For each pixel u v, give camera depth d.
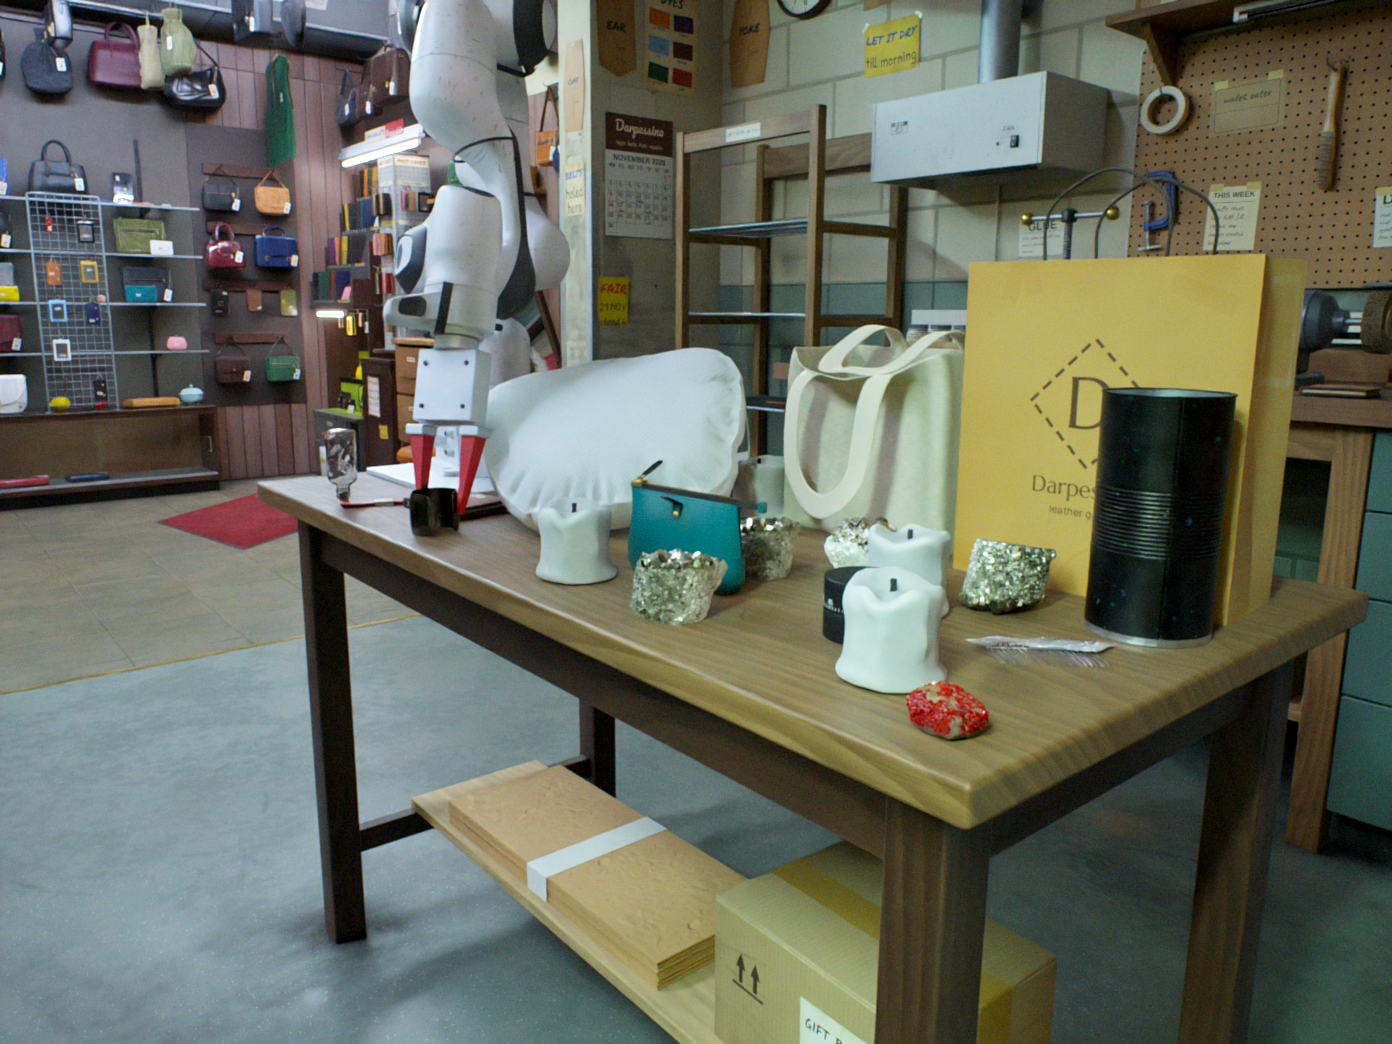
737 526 0.929
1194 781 2.249
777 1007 1.064
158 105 5.618
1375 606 1.815
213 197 5.769
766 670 0.748
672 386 1.217
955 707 0.623
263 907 1.745
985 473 1.013
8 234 5.123
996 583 0.885
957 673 0.744
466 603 1.165
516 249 1.329
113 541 4.506
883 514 1.162
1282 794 2.188
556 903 1.410
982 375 1.002
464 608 1.170
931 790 0.586
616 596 0.940
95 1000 1.503
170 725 2.510
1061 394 0.945
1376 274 2.236
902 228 3.228
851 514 1.196
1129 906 1.768
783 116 3.040
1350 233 2.266
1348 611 0.935
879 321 3.227
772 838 1.998
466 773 2.270
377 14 5.854
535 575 1.013
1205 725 0.910
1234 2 2.255
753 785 0.804
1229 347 0.833
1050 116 2.531
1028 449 0.976
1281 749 1.000
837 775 0.730
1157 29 2.436
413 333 5.611
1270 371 0.882
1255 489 0.888
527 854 1.479
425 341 4.993
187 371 5.912
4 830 1.992
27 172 5.279
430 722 2.551
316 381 6.406
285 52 6.002
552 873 1.428
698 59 3.741
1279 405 0.895
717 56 3.795
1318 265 2.322
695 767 2.312
